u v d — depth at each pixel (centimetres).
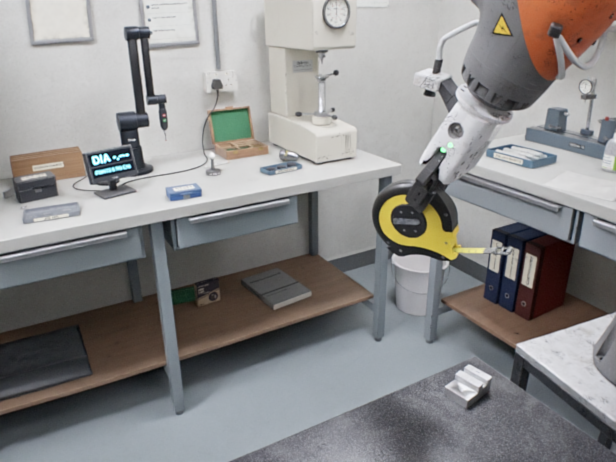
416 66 284.6
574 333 107.5
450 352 233.2
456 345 237.9
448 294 280.5
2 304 219.1
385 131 288.6
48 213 164.2
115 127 219.0
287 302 235.3
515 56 53.7
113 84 213.2
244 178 196.8
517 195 174.0
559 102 228.4
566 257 218.5
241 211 180.0
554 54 52.1
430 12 277.7
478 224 286.4
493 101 58.6
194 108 232.7
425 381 79.8
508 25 52.5
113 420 198.0
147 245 242.6
